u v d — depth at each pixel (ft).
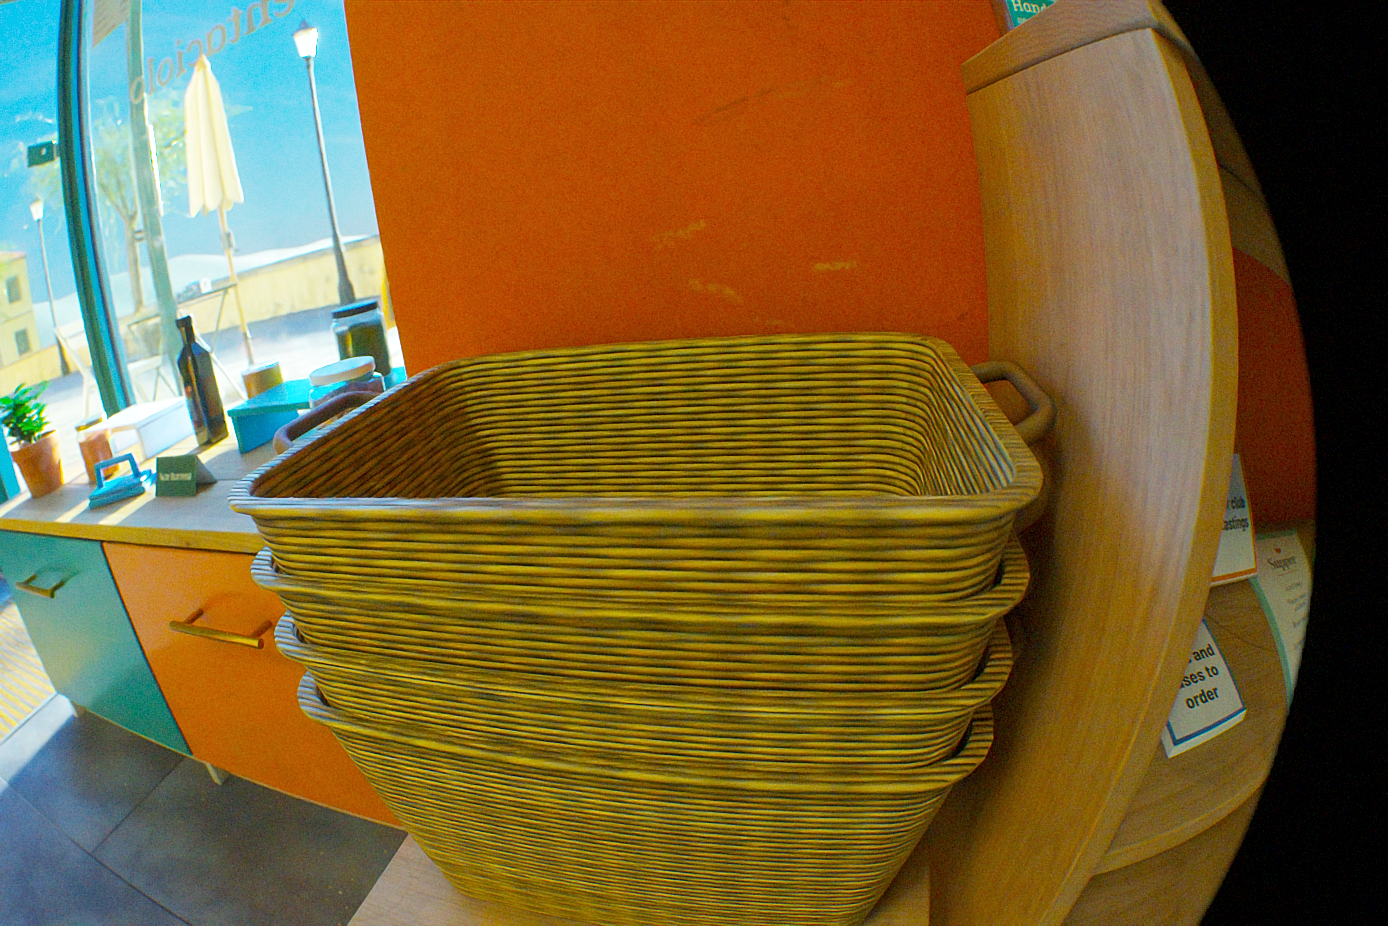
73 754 3.660
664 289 1.727
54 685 3.882
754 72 1.422
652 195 1.641
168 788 3.370
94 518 2.847
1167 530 0.531
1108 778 0.611
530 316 1.886
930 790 0.859
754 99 1.451
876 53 1.284
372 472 1.518
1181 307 0.447
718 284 1.672
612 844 1.164
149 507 2.825
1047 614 1.012
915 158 1.358
